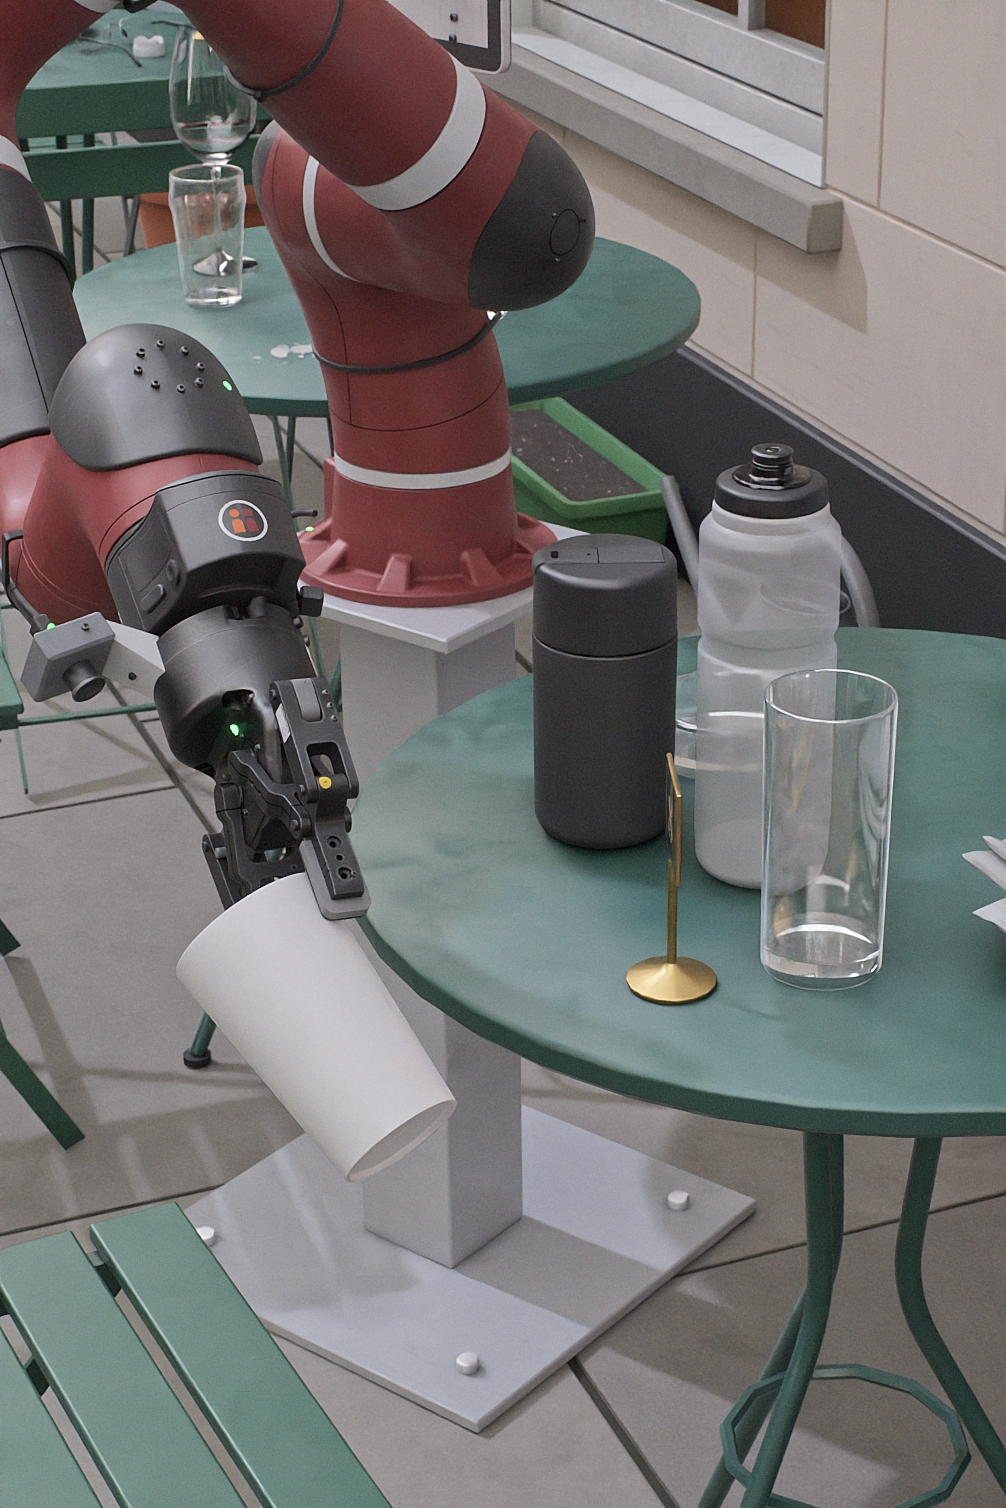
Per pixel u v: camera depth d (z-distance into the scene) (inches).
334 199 76.50
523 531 86.80
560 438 160.21
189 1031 111.23
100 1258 67.58
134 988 114.36
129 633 51.15
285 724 48.55
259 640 50.75
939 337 124.65
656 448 154.67
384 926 59.38
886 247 127.77
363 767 89.78
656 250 151.60
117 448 52.47
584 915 59.69
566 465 155.99
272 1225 98.06
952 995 56.41
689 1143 103.47
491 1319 92.97
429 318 82.29
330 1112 46.93
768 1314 93.82
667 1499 85.78
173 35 149.36
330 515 88.13
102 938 118.20
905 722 68.36
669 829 55.75
